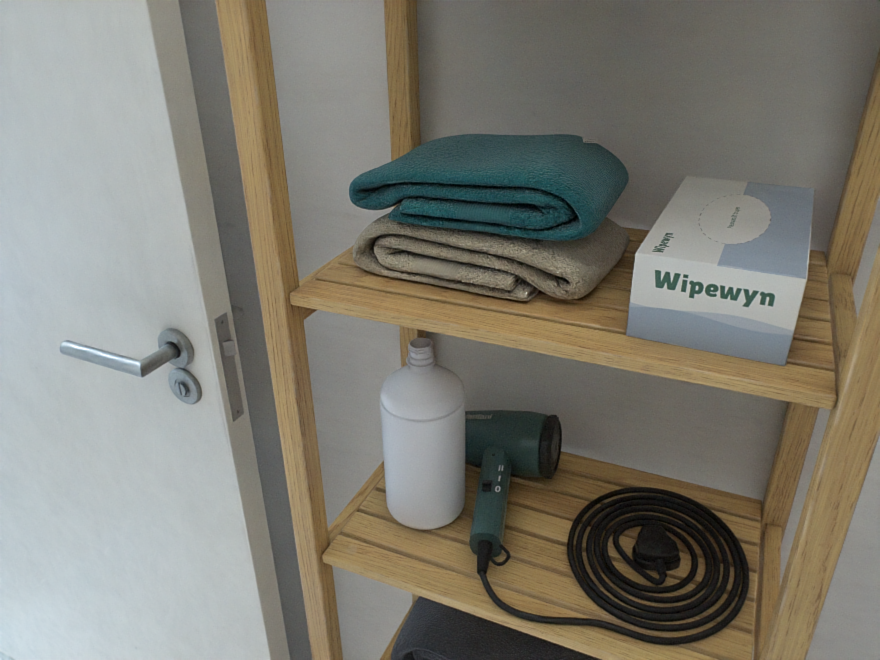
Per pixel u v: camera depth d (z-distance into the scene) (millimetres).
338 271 686
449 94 815
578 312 599
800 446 785
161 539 1116
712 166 734
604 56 730
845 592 887
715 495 868
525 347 565
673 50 702
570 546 789
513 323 583
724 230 567
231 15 536
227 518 1009
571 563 768
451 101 818
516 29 754
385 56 827
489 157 642
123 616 1295
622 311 600
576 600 732
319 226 973
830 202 704
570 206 587
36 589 1416
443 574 765
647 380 871
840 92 661
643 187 772
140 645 1316
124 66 733
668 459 907
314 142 918
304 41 861
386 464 802
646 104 734
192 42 927
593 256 634
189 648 1234
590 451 951
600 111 755
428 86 822
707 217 595
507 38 762
